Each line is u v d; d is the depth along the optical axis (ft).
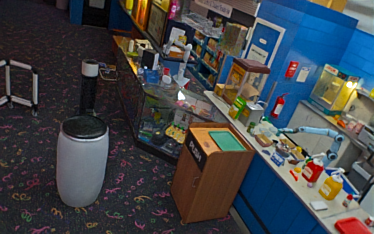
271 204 9.513
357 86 16.207
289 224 8.744
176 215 10.637
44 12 32.333
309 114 17.024
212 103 12.998
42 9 33.410
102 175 9.710
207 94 13.617
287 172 9.250
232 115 11.694
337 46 16.485
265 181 9.813
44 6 35.041
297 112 17.876
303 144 17.376
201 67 24.762
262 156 9.793
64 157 8.644
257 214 10.126
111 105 16.858
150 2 20.433
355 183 14.296
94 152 8.726
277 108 16.656
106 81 19.710
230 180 9.839
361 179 13.980
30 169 10.744
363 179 13.874
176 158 12.928
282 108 17.570
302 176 9.220
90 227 9.232
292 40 15.027
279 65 15.864
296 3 14.788
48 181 10.477
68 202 9.595
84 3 30.181
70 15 31.941
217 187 9.770
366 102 15.634
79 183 9.079
